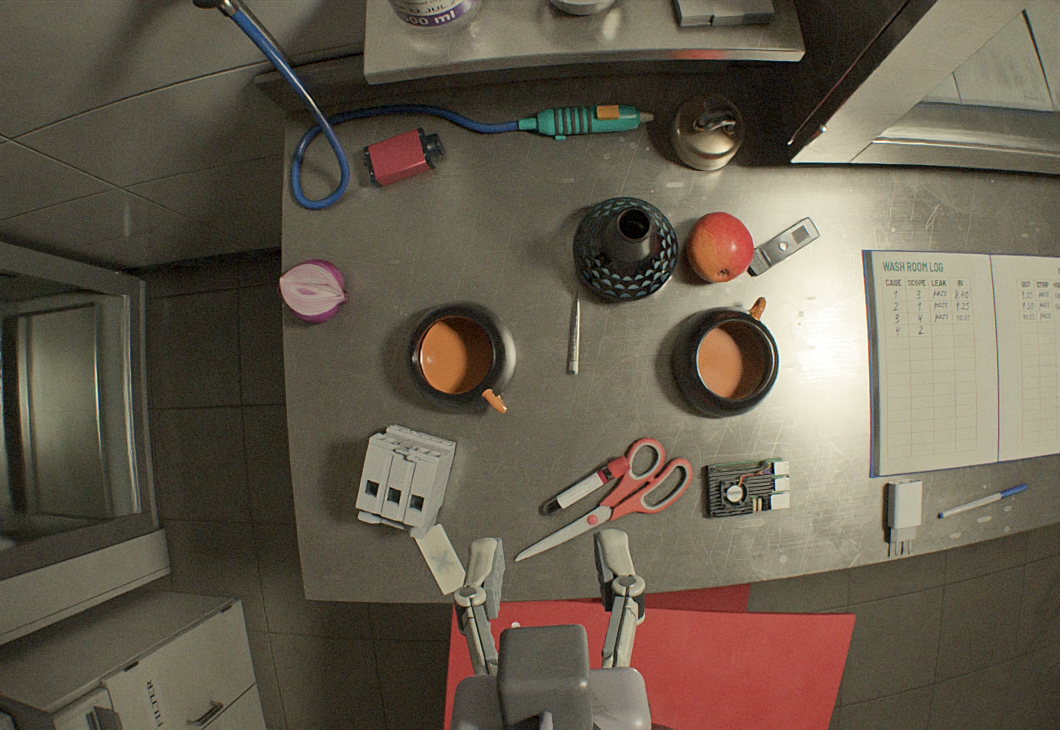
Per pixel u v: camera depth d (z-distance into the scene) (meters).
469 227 0.780
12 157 0.755
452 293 0.778
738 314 0.702
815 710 0.833
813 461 0.749
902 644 1.569
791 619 0.842
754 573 0.747
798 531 0.746
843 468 0.747
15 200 0.930
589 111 0.747
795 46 0.480
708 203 0.768
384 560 0.768
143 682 1.097
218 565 1.669
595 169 0.776
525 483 0.764
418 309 0.779
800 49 0.480
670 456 0.758
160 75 0.654
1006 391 0.727
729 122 0.673
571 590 0.756
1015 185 0.749
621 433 0.762
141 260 1.549
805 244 0.749
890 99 0.504
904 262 0.740
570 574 0.757
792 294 0.759
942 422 0.730
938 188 0.755
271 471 1.673
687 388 0.718
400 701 1.630
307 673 1.645
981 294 0.734
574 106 0.781
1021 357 0.726
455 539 0.765
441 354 0.764
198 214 1.234
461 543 0.765
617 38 0.487
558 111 0.751
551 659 0.164
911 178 0.757
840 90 0.523
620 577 0.245
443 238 0.781
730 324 0.749
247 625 1.658
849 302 0.755
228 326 1.695
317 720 1.637
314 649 1.647
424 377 0.715
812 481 0.748
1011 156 0.626
